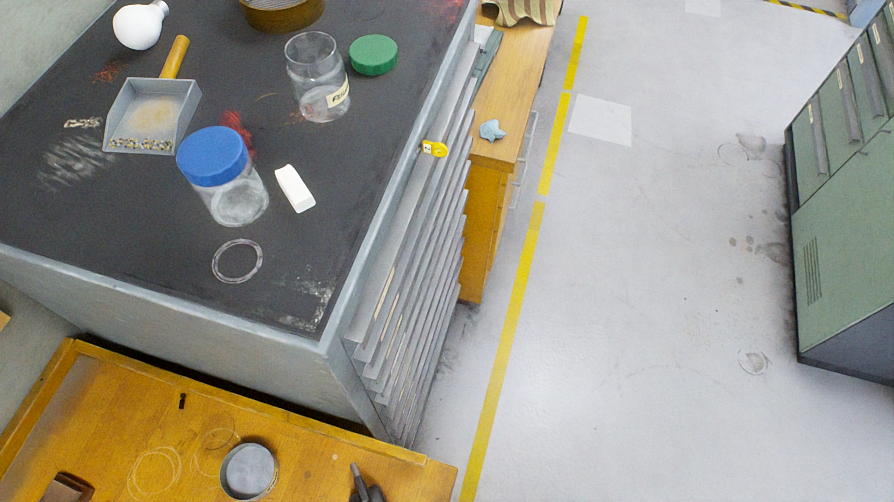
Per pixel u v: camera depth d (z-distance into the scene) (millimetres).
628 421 1757
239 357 640
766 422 1755
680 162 2351
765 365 1861
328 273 523
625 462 1688
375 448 756
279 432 794
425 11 744
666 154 2374
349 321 579
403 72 676
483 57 1300
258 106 642
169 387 827
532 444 1716
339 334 550
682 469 1677
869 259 1528
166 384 829
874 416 1764
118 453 773
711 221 2186
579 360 1867
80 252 532
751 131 2460
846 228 1683
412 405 1240
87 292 588
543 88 2586
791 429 1743
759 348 1895
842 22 2935
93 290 569
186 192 573
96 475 755
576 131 2439
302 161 597
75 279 532
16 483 745
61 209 560
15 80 648
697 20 2900
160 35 714
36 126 624
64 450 772
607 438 1728
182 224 551
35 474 753
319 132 620
